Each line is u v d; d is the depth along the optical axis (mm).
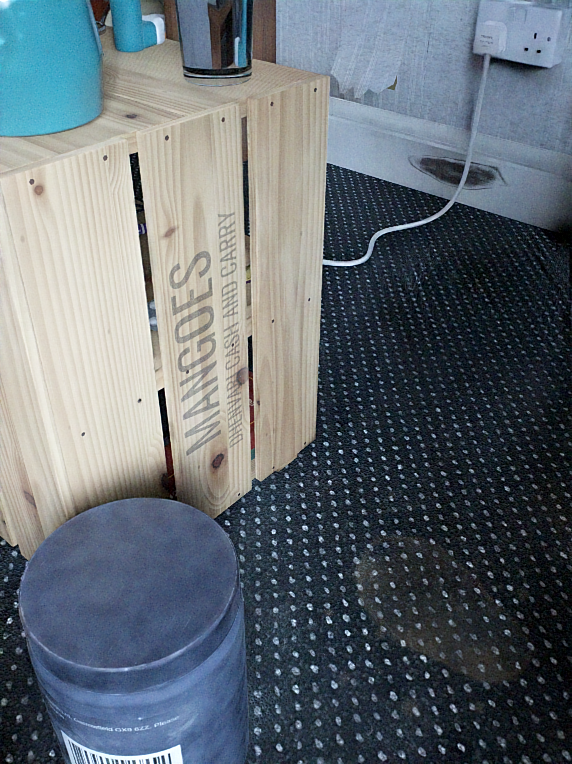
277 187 626
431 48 1381
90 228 494
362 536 768
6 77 459
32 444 564
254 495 814
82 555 481
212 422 689
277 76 618
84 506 599
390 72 1419
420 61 1407
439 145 1446
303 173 646
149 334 578
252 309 679
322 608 697
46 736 595
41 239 469
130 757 466
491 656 658
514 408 943
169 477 714
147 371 593
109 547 486
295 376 770
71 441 559
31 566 473
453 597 708
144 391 600
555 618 690
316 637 671
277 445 798
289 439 812
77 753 482
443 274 1229
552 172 1327
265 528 776
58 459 556
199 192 559
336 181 1552
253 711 614
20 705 616
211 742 495
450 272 1234
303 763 580
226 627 454
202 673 449
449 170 1451
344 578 725
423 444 885
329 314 1122
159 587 461
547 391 973
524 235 1352
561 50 1225
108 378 563
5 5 441
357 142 1563
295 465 854
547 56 1213
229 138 560
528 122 1324
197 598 455
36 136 491
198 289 601
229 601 453
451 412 935
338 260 1265
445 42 1358
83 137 490
